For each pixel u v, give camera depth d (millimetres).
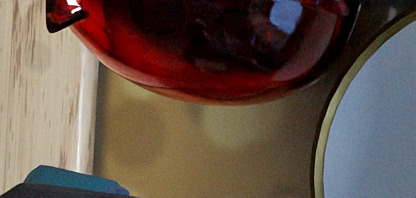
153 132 417
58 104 429
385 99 361
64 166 429
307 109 397
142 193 420
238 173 407
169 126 415
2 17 436
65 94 428
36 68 432
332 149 349
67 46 427
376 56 342
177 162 414
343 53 392
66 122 428
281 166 401
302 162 398
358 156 361
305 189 398
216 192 410
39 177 156
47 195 78
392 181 370
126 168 422
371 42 338
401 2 385
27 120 434
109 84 423
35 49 432
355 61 340
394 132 368
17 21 434
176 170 415
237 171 407
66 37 427
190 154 413
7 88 437
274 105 401
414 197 371
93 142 429
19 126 435
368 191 365
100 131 425
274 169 402
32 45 432
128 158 421
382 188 368
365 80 347
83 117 427
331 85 394
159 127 417
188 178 413
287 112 400
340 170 354
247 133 405
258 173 404
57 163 430
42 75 431
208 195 411
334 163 351
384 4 387
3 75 437
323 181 347
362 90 350
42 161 432
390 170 369
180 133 414
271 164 402
